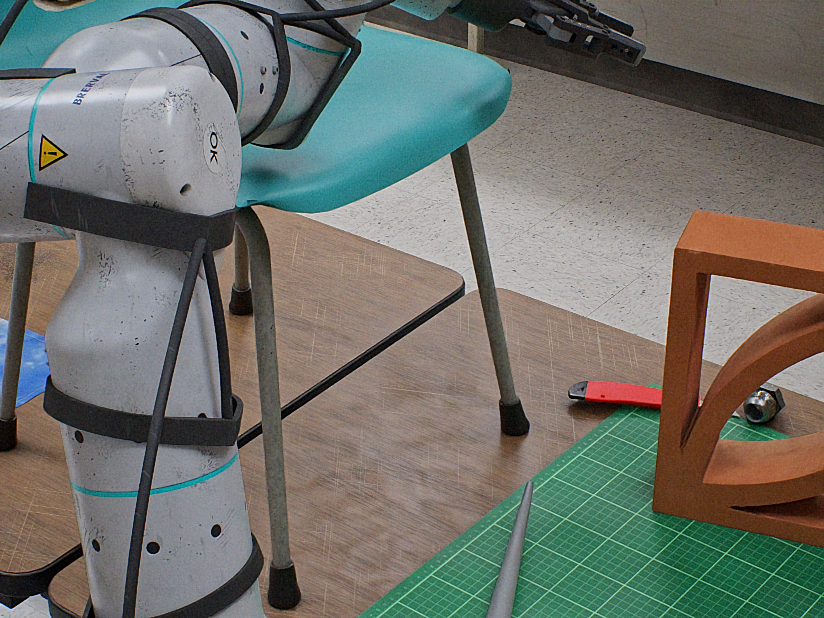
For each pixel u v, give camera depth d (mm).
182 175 986
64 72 1040
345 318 2044
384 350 1982
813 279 1532
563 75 4594
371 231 3830
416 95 1592
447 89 1601
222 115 1034
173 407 1017
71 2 5082
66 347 1012
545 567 1638
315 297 2087
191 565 1040
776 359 1583
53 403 1029
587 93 4492
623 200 3959
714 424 1640
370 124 1541
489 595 1603
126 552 1035
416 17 4832
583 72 4560
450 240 3793
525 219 3879
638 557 1651
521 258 3721
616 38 1515
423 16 1486
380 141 1518
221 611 1056
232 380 1927
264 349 1512
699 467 1669
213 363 1038
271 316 1506
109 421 1010
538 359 1964
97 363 1004
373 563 1648
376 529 1694
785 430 1840
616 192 3995
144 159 983
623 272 3667
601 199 3964
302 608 1592
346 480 1764
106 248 1007
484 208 3926
